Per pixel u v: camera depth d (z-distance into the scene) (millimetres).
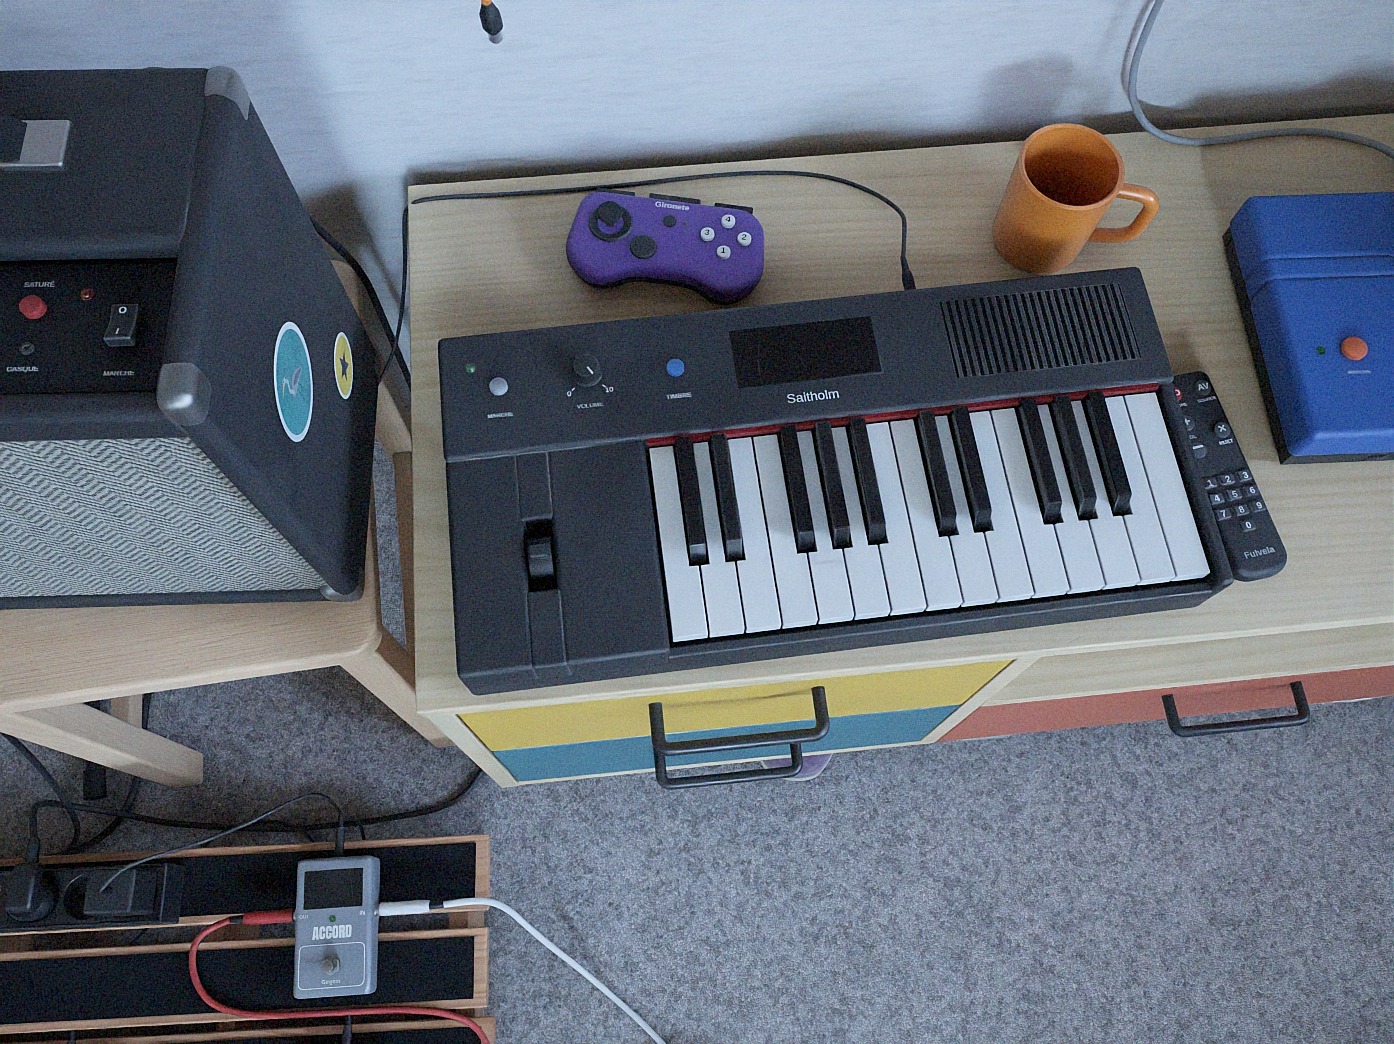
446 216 890
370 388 846
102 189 560
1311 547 803
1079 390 773
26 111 577
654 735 814
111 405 532
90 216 555
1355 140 926
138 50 784
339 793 1219
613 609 714
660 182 903
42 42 770
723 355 776
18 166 559
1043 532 742
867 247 887
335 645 817
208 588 791
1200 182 914
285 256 660
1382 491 820
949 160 918
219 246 561
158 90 583
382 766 1229
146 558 729
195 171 566
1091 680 971
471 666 699
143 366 544
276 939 1060
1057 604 737
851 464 757
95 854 1084
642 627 710
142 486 620
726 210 864
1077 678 971
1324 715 1267
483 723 829
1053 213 805
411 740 1240
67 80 584
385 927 1171
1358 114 989
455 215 891
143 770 1111
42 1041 1072
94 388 539
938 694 906
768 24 822
